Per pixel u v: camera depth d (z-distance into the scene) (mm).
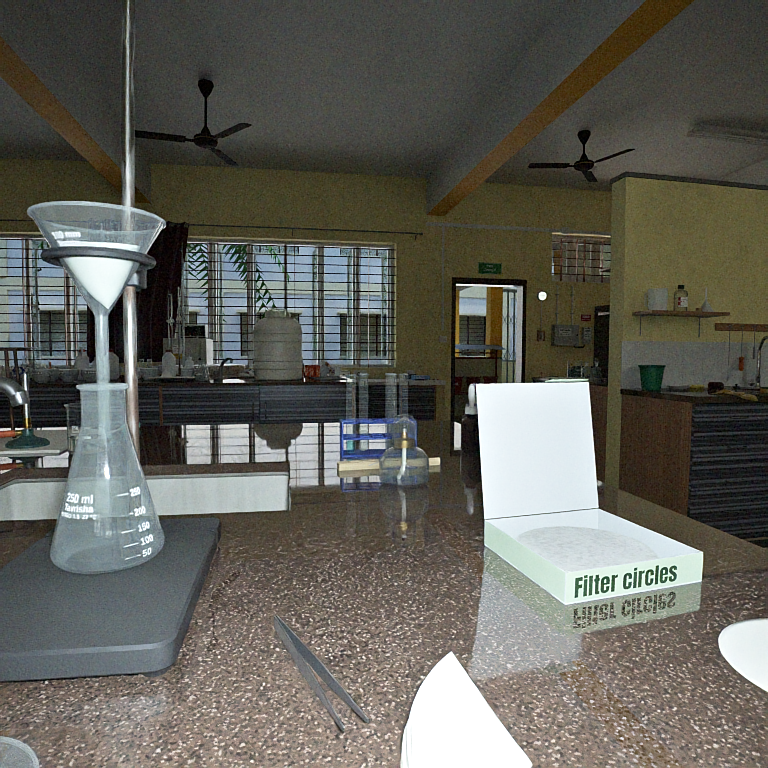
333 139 5930
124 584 385
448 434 1283
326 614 394
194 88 4730
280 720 276
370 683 309
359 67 4399
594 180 6090
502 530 543
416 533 575
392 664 329
